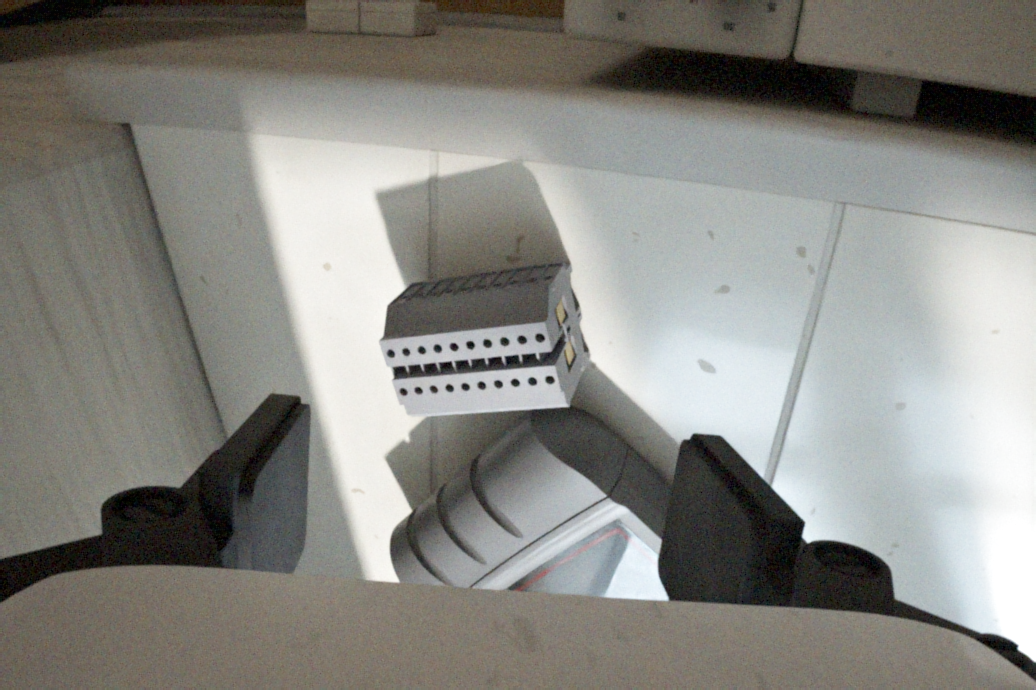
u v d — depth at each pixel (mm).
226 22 915
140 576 60
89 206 277
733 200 239
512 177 256
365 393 321
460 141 256
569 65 546
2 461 242
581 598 66
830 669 56
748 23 381
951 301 232
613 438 280
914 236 226
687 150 236
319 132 269
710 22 386
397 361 252
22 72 448
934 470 261
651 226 251
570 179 251
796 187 231
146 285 309
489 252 272
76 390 274
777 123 225
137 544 77
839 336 249
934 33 356
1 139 260
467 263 277
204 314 327
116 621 52
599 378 284
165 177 298
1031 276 221
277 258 301
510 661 52
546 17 979
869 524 280
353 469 344
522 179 256
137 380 306
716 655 57
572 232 260
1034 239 215
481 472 283
